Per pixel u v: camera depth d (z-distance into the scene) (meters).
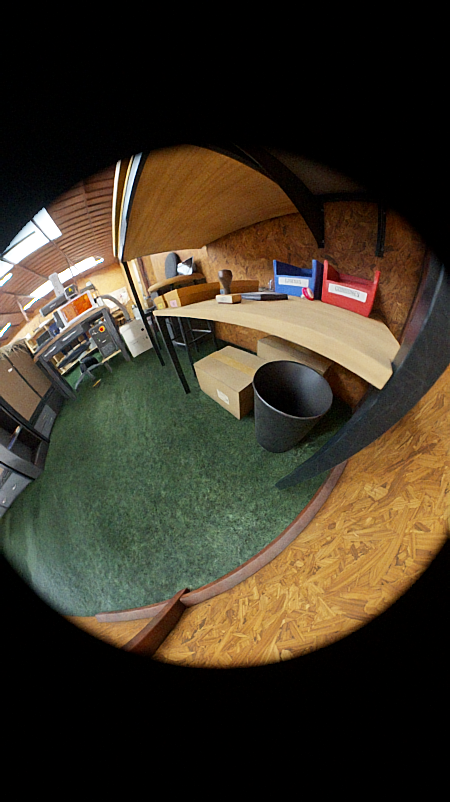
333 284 0.187
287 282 0.286
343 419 0.488
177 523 0.338
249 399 0.548
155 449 0.550
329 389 0.300
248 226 0.303
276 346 0.557
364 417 0.077
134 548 0.255
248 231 0.328
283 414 0.271
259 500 0.369
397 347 0.067
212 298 0.310
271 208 0.138
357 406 0.455
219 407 0.652
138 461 0.506
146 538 0.294
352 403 0.502
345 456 0.111
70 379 1.728
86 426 0.717
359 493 0.152
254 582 0.134
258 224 0.270
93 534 0.258
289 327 0.101
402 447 0.100
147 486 0.437
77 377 1.599
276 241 0.302
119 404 0.795
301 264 0.321
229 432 0.562
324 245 0.191
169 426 0.624
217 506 0.375
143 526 0.323
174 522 0.343
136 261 1.497
